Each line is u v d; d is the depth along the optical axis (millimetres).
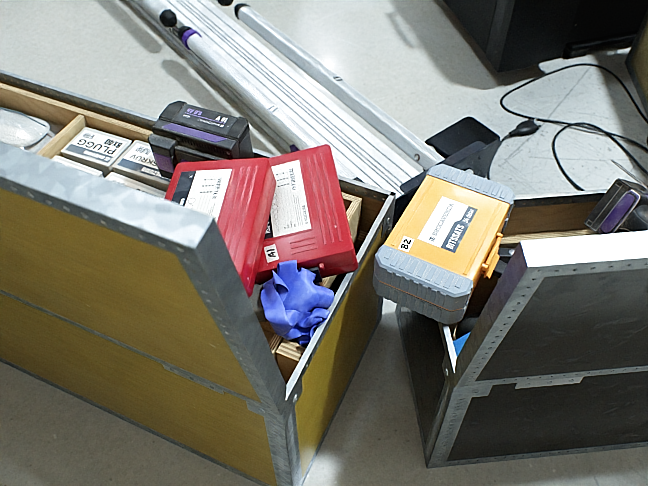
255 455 745
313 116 1202
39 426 883
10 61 1449
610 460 847
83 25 1544
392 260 671
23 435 875
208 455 835
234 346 444
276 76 1287
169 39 1492
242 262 622
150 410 797
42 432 878
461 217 712
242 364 478
